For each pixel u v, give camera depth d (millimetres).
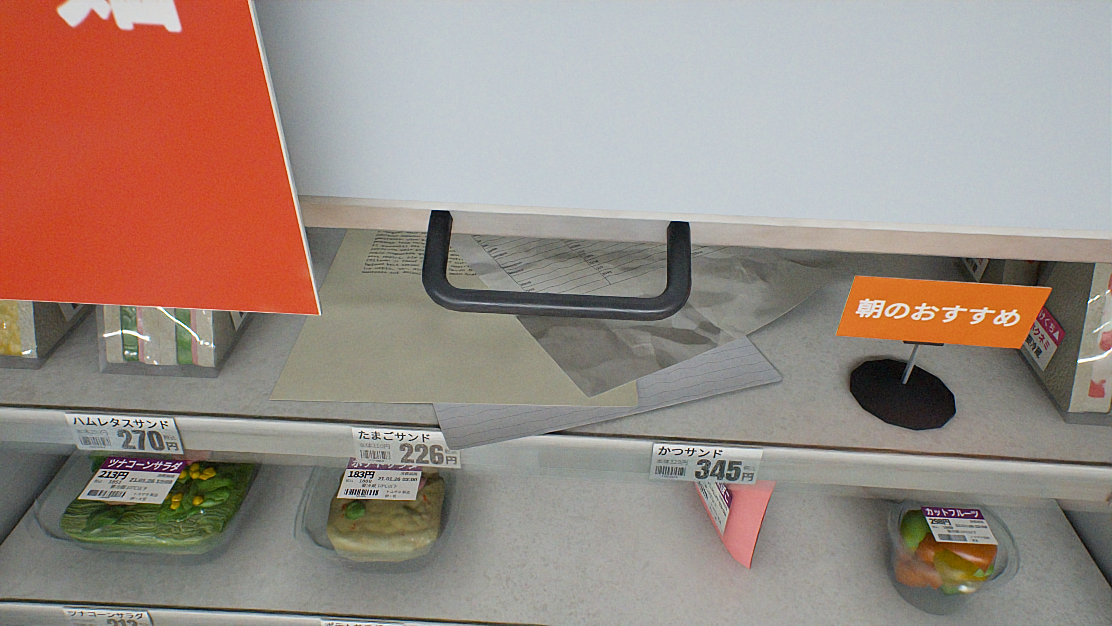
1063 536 613
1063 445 418
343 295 514
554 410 428
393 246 566
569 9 197
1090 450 416
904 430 424
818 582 571
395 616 540
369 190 233
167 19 173
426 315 496
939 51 200
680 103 211
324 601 548
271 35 206
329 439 420
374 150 225
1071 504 636
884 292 401
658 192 229
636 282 534
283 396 433
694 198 229
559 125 217
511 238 579
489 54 206
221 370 450
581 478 646
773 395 445
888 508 630
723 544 596
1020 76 203
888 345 486
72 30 176
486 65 208
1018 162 217
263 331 481
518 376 451
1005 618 553
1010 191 223
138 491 540
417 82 211
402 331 483
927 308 405
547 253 562
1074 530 618
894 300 404
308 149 226
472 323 491
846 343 486
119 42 177
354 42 206
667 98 211
